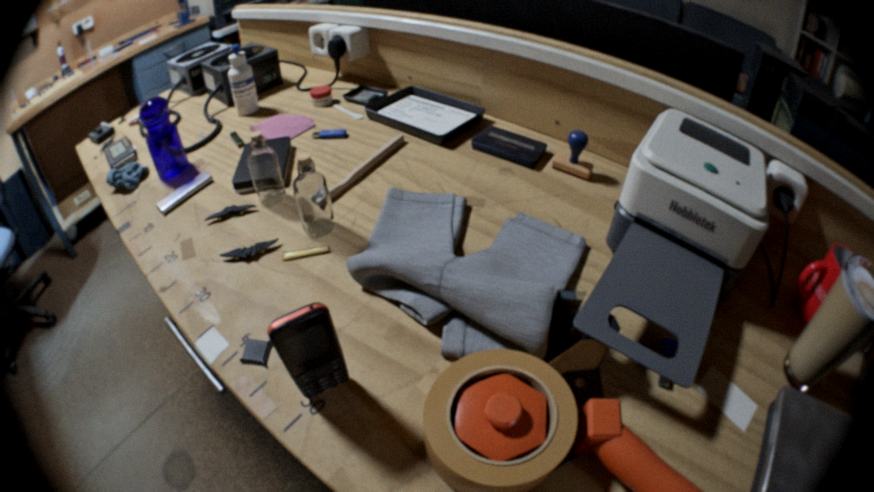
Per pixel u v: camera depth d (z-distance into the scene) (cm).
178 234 48.1
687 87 45.9
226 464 99.6
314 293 41.5
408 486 27.5
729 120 42.7
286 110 73.6
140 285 150.0
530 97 63.0
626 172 58.1
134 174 57.4
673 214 37.0
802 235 43.0
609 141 58.7
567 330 37.0
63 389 106.2
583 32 68.4
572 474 27.6
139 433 101.4
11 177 137.8
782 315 37.1
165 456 97.5
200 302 40.0
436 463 26.0
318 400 32.8
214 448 102.9
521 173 57.1
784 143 38.7
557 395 27.5
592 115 58.0
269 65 79.2
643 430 29.8
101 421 101.0
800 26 175.3
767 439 24.8
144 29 183.2
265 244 45.6
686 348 29.1
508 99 65.8
